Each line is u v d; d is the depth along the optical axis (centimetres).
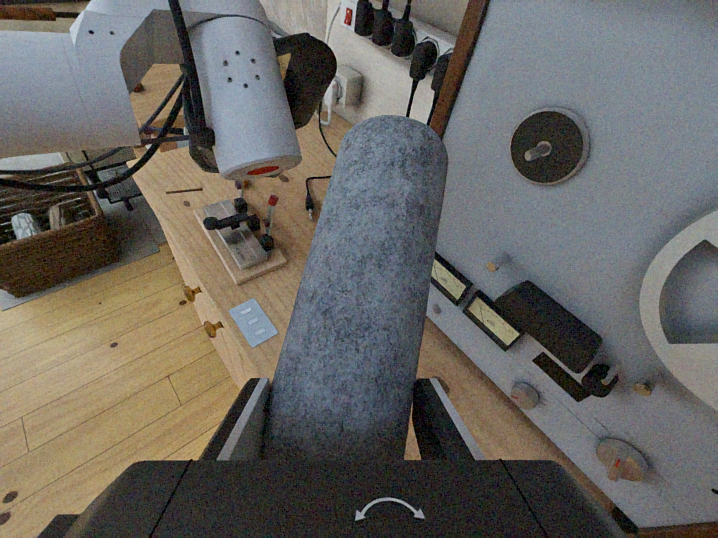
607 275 28.2
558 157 26.8
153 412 108.2
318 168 72.9
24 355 114.9
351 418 11.8
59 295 130.4
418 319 14.2
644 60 21.2
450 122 33.8
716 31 18.5
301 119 31.7
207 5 22.3
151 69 84.8
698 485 29.4
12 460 96.3
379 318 13.0
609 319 29.5
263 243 54.0
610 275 28.0
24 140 19.3
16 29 111.2
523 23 25.5
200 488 6.6
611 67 22.6
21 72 17.9
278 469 7.1
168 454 101.4
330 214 15.4
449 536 5.8
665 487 31.9
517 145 28.9
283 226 60.7
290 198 65.7
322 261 14.4
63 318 124.7
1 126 18.3
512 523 6.0
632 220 25.2
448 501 6.4
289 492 6.6
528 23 25.2
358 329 12.8
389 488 6.7
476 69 29.6
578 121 24.8
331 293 13.4
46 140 19.9
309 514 6.1
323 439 11.5
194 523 5.9
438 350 48.4
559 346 31.6
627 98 22.6
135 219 158.8
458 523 6.0
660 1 19.7
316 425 11.6
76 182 145.1
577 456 38.8
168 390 112.9
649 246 25.0
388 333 12.9
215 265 53.5
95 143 21.6
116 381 112.9
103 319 126.2
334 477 6.9
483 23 27.6
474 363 47.7
